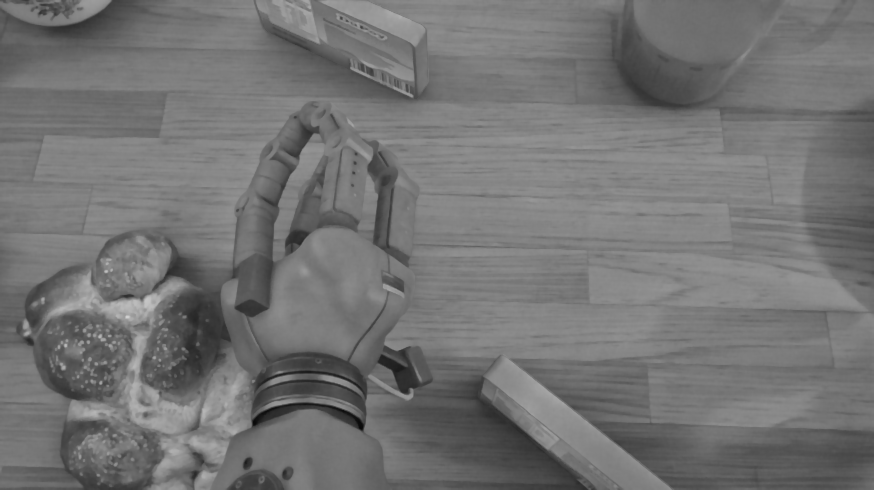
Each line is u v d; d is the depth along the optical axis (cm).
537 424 47.2
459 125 62.5
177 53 65.0
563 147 61.7
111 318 51.8
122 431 47.4
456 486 52.2
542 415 46.3
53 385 49.3
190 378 48.3
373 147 51.8
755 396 54.4
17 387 54.6
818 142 61.9
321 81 64.0
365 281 40.6
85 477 46.7
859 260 58.2
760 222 59.4
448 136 62.1
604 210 59.7
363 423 40.1
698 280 57.6
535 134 62.2
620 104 63.2
